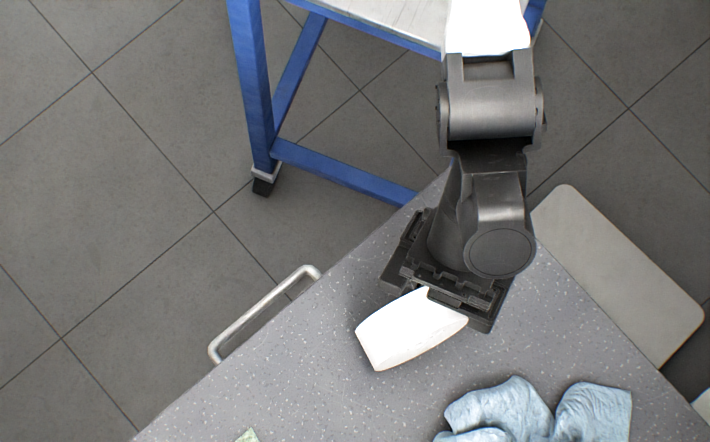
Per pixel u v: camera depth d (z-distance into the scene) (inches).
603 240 94.74
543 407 57.34
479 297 51.19
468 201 48.36
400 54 98.69
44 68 98.28
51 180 96.44
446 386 57.67
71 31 98.92
